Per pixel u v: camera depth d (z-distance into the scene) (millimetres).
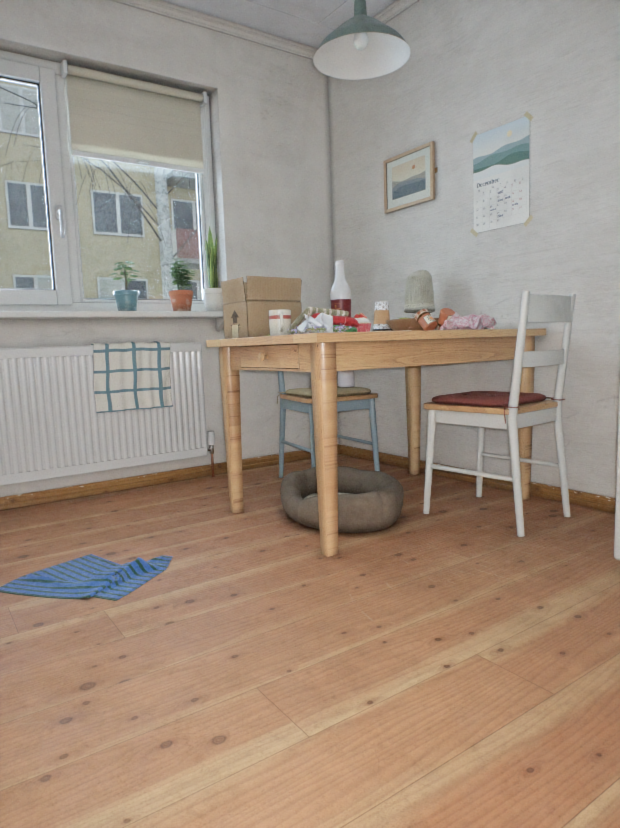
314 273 3565
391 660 1289
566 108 2304
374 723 1076
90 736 1065
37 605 1635
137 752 1018
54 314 2620
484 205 2669
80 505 2703
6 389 2565
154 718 1113
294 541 2102
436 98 2839
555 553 1890
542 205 2434
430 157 2884
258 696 1173
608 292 2242
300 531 2213
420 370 3036
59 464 2722
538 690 1157
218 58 3102
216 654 1341
